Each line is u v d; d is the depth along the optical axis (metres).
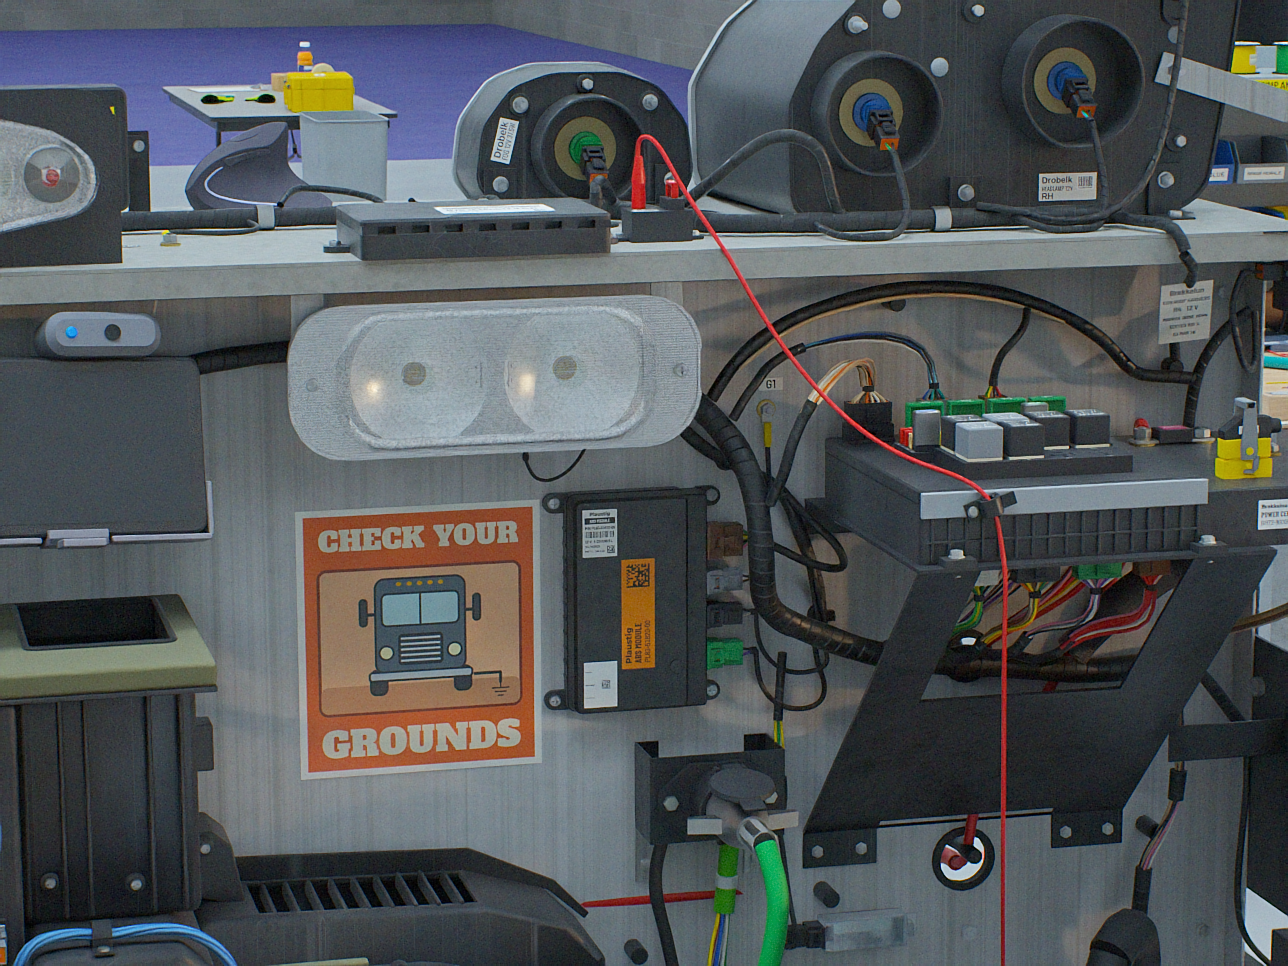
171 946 2.323
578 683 2.613
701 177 2.866
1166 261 2.578
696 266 2.482
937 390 2.619
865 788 2.665
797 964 2.737
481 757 2.634
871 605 2.696
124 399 2.384
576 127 2.765
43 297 2.364
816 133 2.615
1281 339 6.066
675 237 2.529
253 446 2.544
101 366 2.380
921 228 2.586
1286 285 2.656
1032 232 2.588
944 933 2.766
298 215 2.614
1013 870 2.771
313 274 2.410
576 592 2.600
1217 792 2.807
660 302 2.478
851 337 2.602
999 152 2.664
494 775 2.641
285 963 2.505
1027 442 2.454
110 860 2.373
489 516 2.600
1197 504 2.454
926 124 2.636
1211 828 2.811
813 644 2.630
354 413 2.434
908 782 2.670
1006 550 2.424
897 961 2.759
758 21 2.774
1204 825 2.809
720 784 2.558
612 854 2.678
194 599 2.553
